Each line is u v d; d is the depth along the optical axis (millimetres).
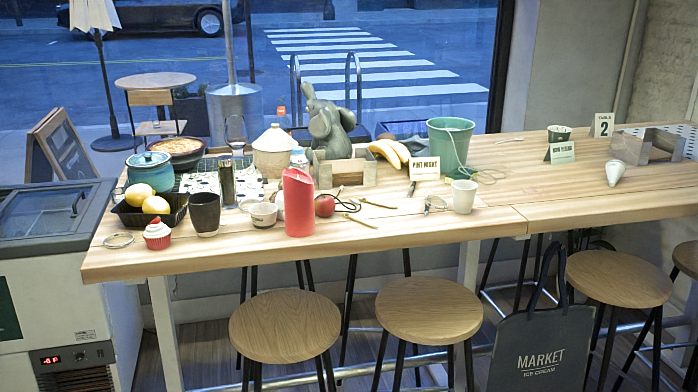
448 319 1598
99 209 2056
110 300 2064
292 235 1412
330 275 2902
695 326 2352
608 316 2856
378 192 1683
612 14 2666
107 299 2021
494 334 2722
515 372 1764
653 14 2661
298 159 1536
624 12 2676
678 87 2563
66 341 1979
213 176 1802
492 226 1479
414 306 1659
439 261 3020
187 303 2771
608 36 2707
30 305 1896
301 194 1364
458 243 3000
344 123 1904
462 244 1970
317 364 1852
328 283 2907
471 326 1567
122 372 2152
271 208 1498
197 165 1903
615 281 1784
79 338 1985
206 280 2754
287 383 2007
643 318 2840
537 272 2619
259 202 1606
